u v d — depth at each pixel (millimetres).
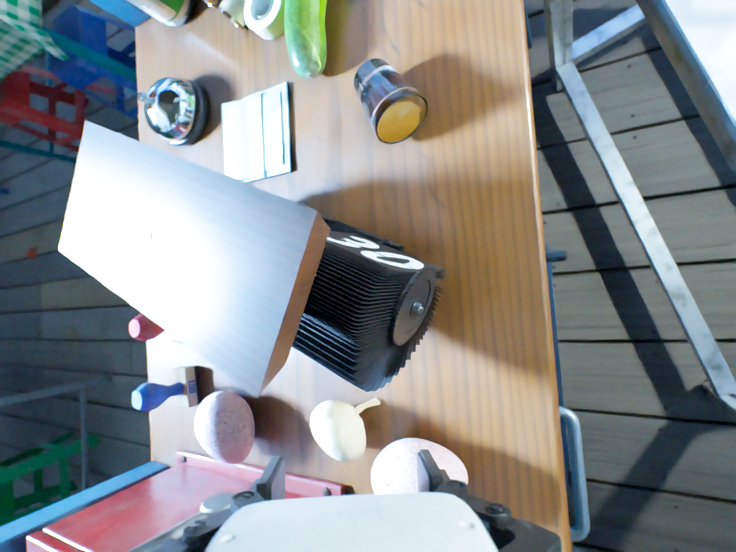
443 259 332
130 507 384
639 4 381
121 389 2017
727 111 312
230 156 446
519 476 300
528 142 301
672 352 923
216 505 322
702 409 895
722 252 884
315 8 366
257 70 439
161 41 525
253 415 434
